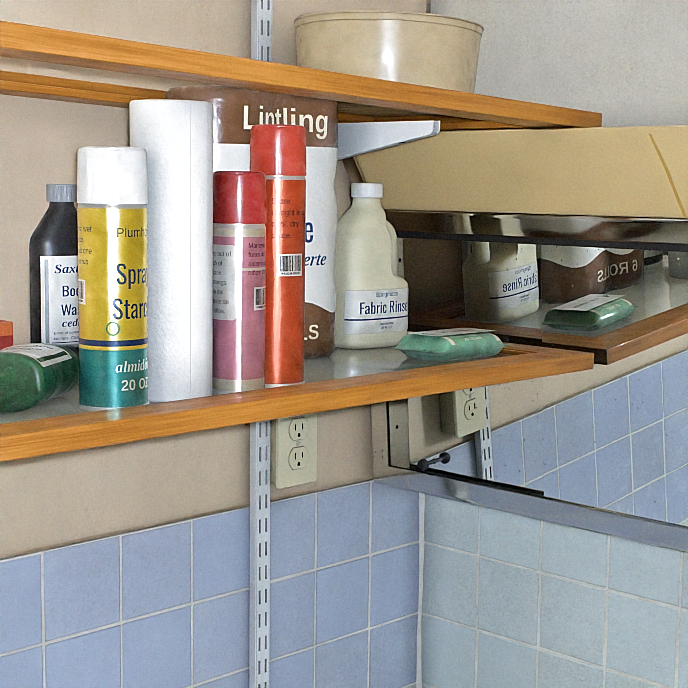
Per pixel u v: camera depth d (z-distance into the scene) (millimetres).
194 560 1714
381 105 1381
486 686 1960
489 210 1710
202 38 1656
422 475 1862
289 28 1756
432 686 2037
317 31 1606
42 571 1554
